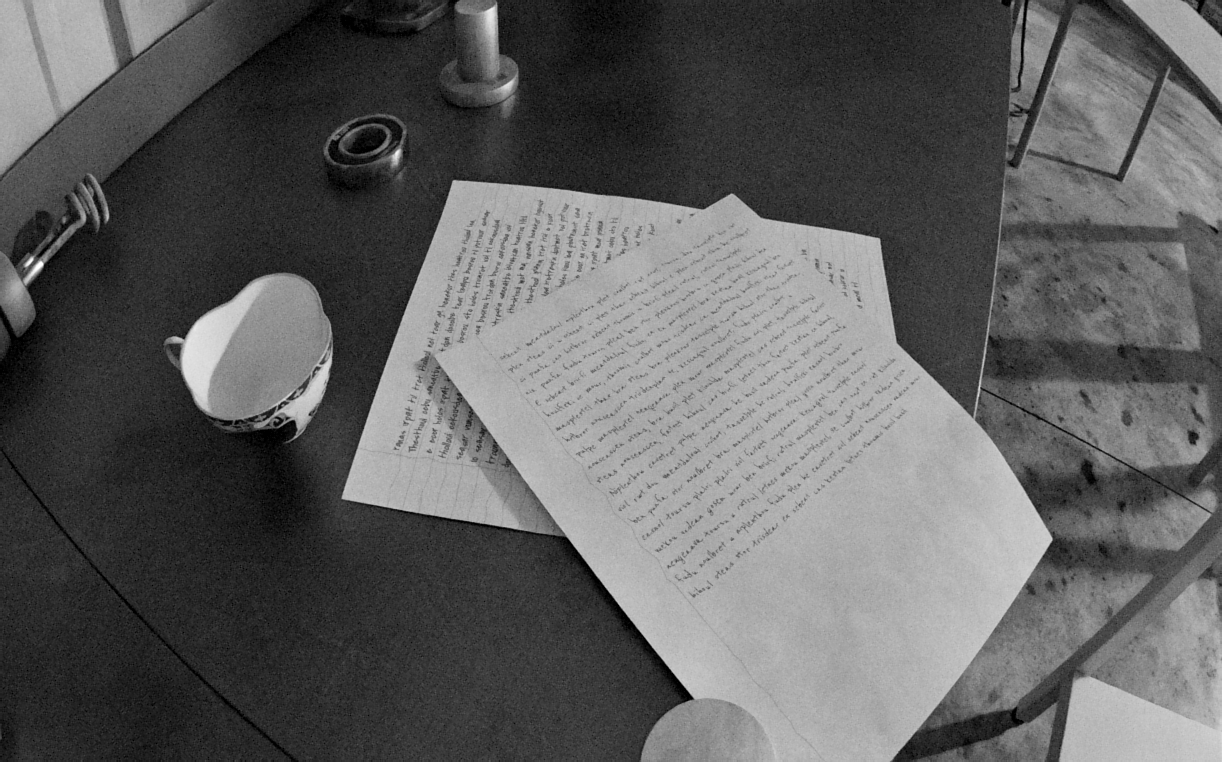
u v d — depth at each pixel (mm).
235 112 531
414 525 336
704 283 431
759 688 300
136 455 343
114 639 284
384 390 377
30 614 281
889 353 412
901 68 619
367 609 310
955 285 452
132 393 366
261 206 460
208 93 551
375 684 291
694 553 335
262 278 347
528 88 549
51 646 275
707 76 574
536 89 548
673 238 453
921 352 415
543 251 441
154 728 264
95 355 380
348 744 275
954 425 385
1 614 277
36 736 246
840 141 534
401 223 452
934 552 340
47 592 290
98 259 429
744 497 351
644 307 419
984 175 531
